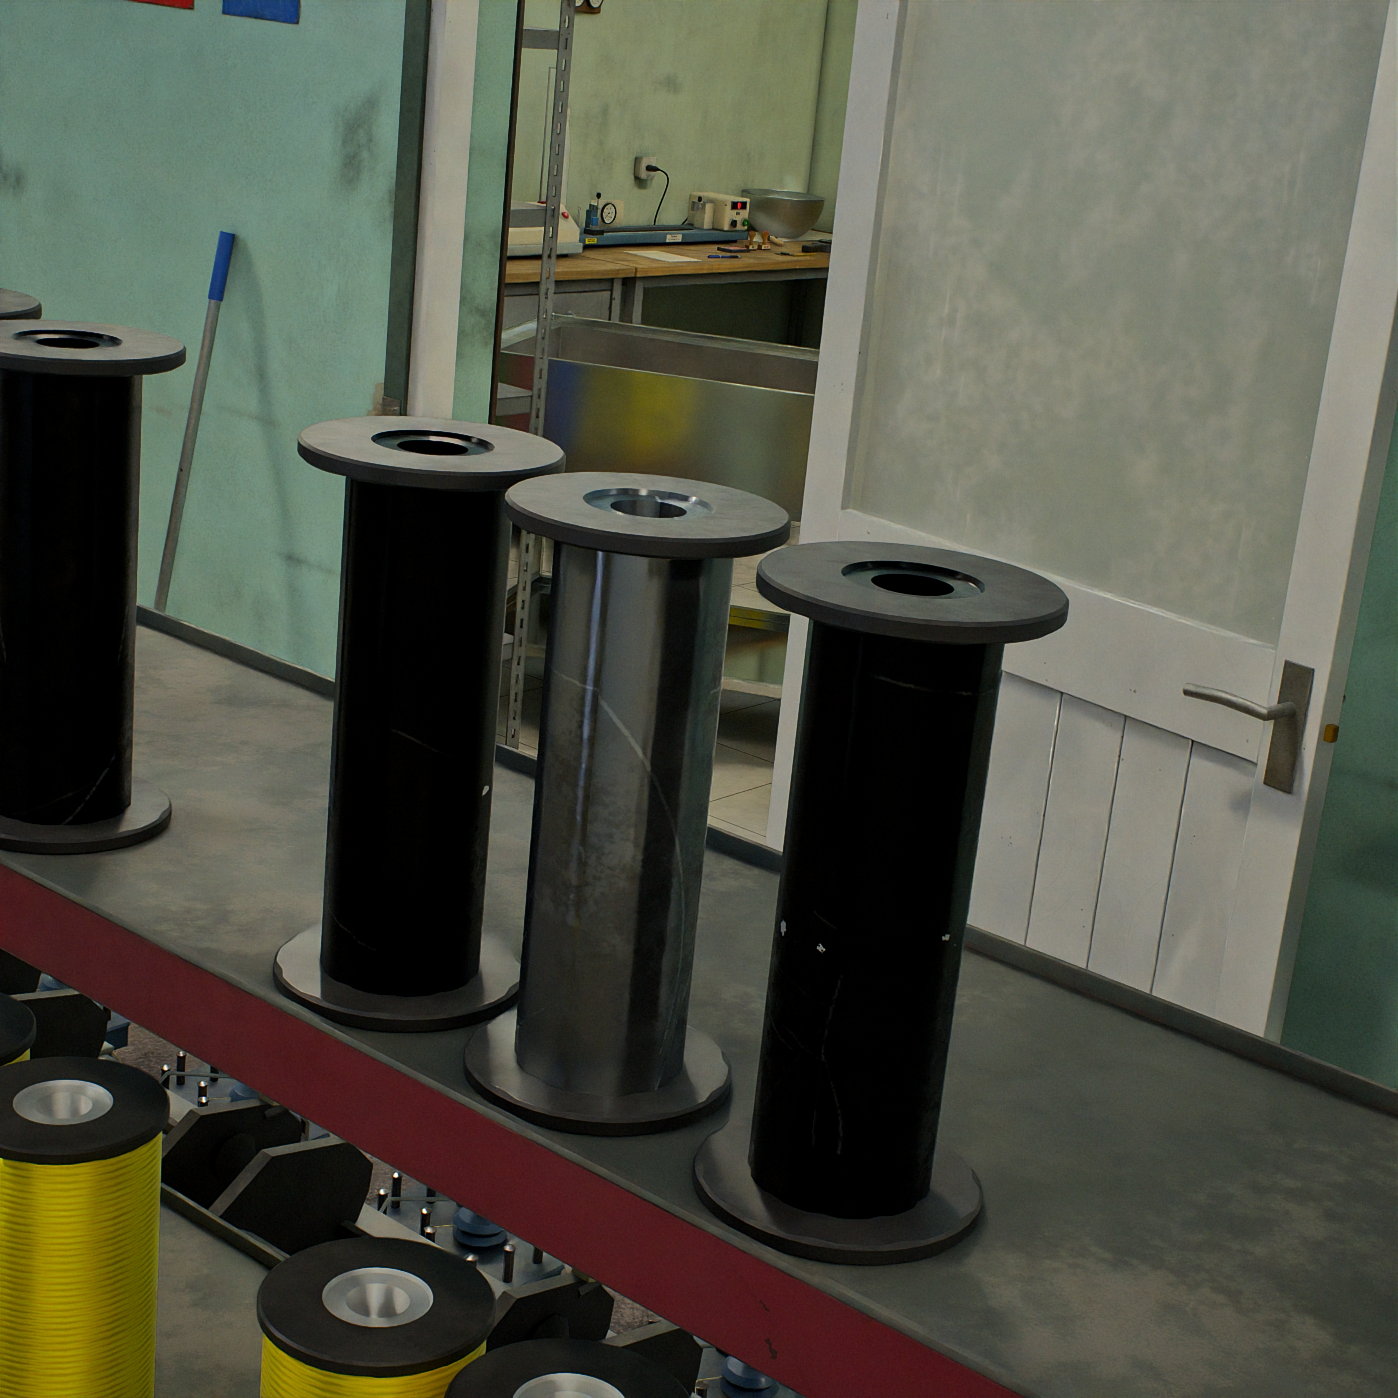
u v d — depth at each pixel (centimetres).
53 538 84.3
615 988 70.0
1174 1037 80.5
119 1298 93.6
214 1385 107.5
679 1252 65.0
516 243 715.0
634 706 67.5
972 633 59.1
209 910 82.9
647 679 67.3
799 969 64.3
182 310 435.7
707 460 536.8
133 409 84.9
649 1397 78.4
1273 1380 60.8
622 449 541.3
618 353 598.4
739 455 534.6
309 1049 74.1
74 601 85.1
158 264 438.0
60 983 207.8
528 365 541.8
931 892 63.0
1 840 86.2
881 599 60.4
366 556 72.7
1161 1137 73.3
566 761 68.7
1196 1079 77.5
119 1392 95.0
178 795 93.4
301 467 421.4
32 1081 95.2
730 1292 63.9
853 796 62.1
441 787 74.5
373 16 391.0
